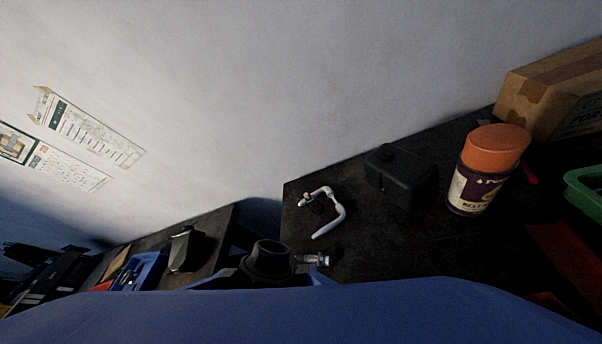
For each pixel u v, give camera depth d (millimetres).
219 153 623
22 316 58
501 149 189
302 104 484
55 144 578
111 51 374
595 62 256
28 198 856
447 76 421
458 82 432
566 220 240
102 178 725
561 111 267
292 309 51
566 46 364
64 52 371
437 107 487
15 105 464
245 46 375
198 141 580
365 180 490
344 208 446
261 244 111
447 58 391
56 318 55
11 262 2065
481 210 287
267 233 1198
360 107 490
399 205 386
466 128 425
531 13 323
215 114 504
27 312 60
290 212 562
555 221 245
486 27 344
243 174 714
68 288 1093
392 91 454
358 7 325
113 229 1168
